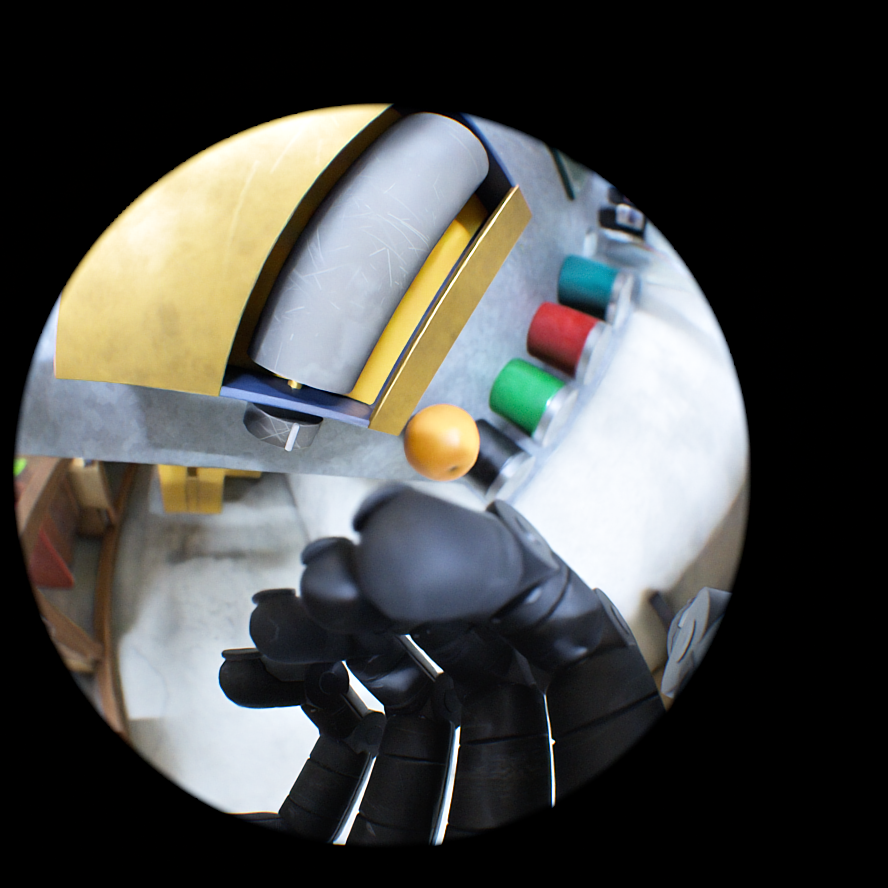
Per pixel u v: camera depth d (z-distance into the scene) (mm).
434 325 93
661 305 117
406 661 65
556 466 287
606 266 113
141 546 425
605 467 230
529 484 306
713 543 83
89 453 67
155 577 399
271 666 54
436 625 58
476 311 160
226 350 58
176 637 331
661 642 113
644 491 183
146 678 205
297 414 105
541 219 102
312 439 112
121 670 172
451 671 56
